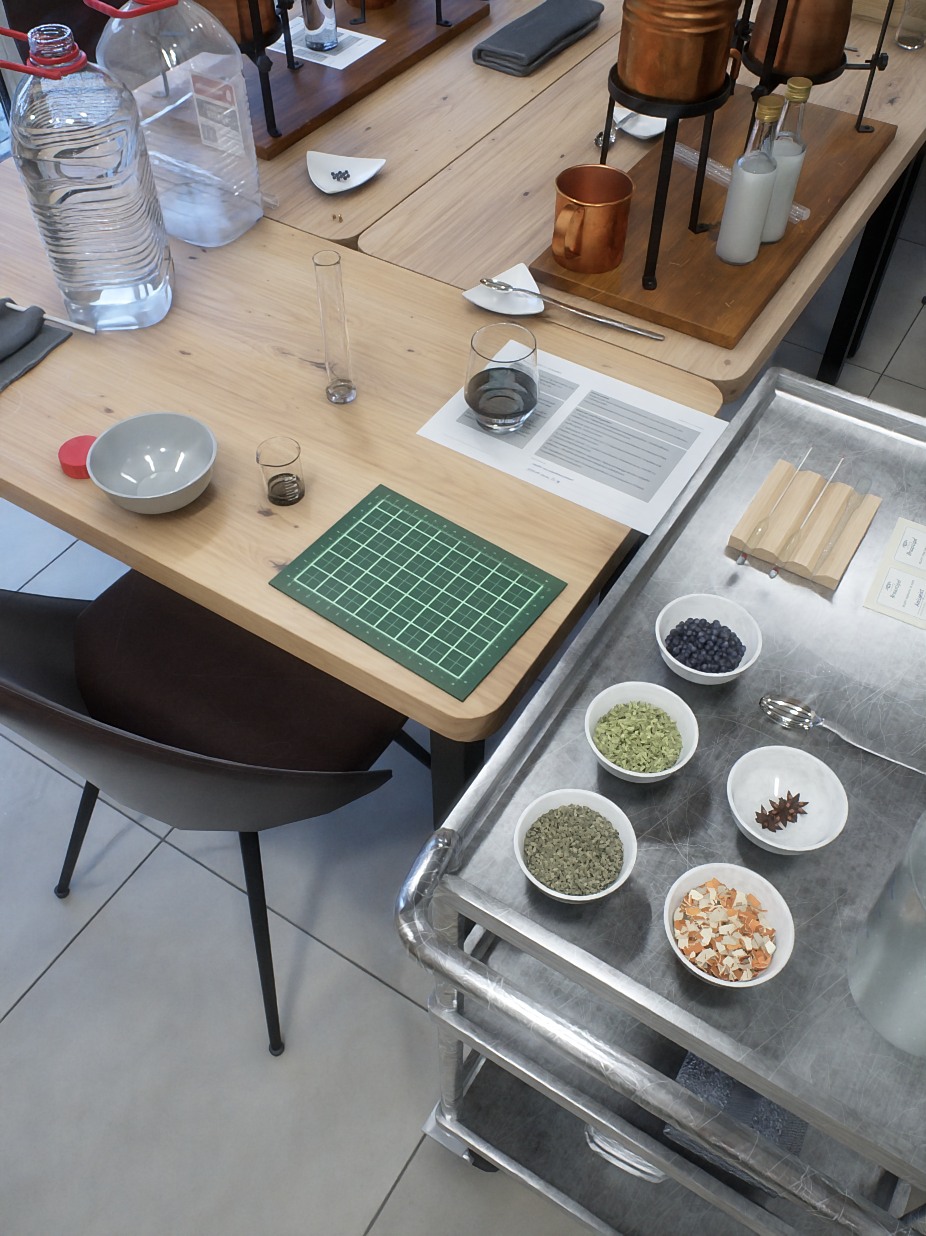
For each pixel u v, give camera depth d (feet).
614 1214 3.924
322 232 4.756
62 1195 4.480
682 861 2.483
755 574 3.060
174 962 5.122
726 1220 3.913
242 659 4.341
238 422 3.924
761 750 2.534
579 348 4.219
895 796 2.596
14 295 4.434
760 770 2.569
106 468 3.610
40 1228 4.401
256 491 3.690
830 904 2.416
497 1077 4.230
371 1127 4.655
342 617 3.317
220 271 4.555
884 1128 2.048
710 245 4.582
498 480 3.731
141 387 4.051
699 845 2.509
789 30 4.737
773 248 4.569
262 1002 5.001
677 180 4.934
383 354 4.189
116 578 6.700
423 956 2.081
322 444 3.848
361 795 4.146
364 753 4.122
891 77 5.778
